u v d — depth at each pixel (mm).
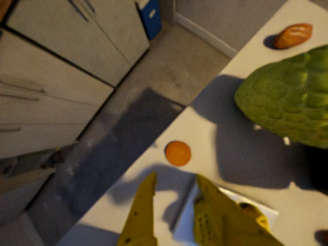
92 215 169
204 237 102
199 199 121
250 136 123
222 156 129
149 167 149
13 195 998
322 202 104
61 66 576
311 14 112
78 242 174
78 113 936
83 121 1067
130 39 795
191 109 139
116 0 543
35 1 358
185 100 1022
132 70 1159
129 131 1140
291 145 113
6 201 977
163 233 142
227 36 807
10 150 674
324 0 379
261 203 112
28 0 345
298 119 56
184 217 124
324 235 103
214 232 101
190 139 138
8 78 444
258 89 68
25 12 359
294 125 61
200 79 997
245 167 123
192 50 1021
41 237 1413
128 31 733
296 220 109
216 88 133
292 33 102
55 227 1354
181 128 141
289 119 60
